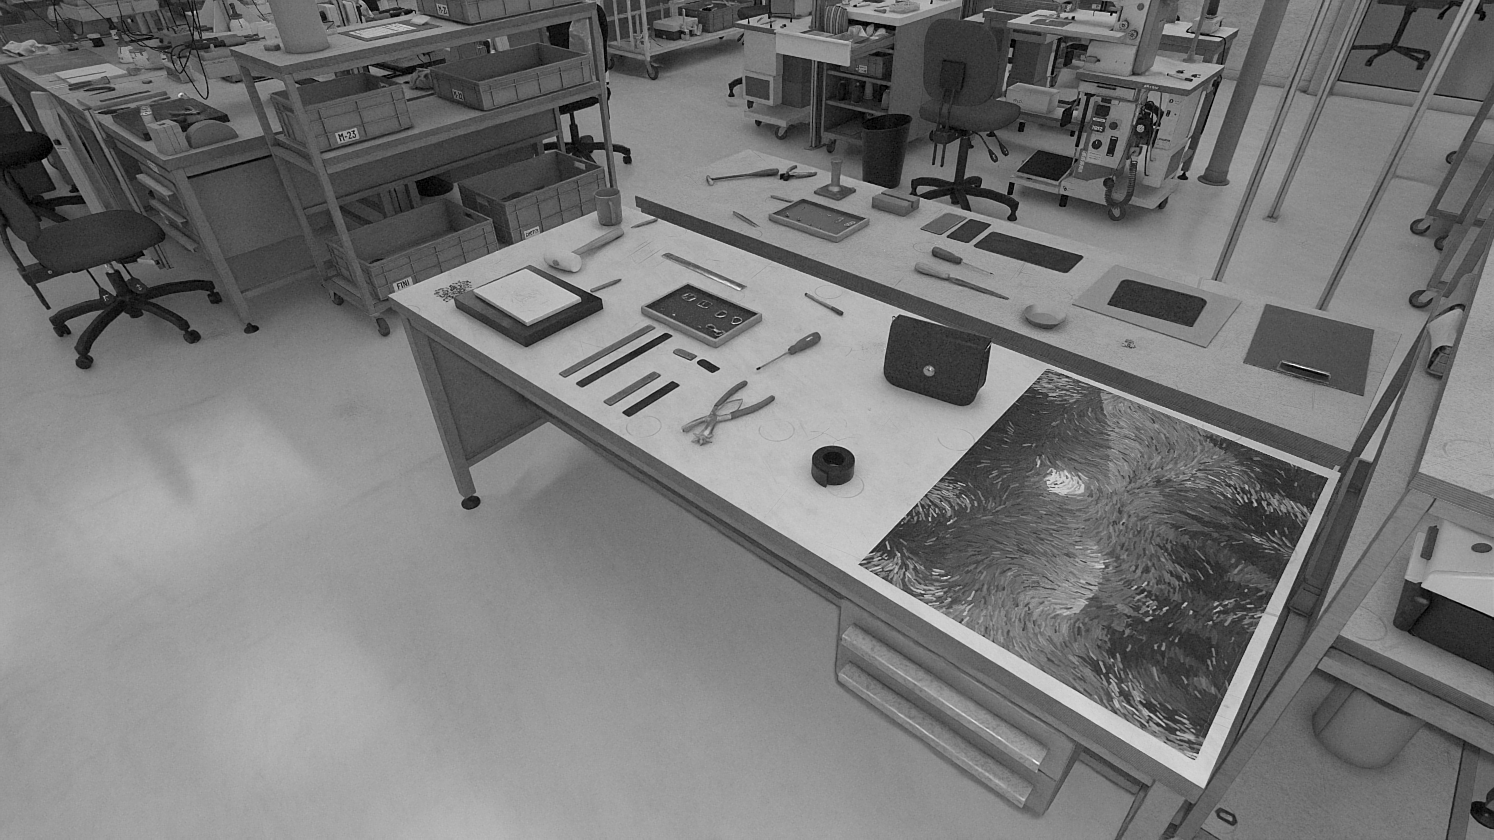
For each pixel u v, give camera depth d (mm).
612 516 2499
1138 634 1198
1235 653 1169
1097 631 1204
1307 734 1730
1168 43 4106
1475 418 1070
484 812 1765
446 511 2529
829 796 1781
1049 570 1301
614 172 3981
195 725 1947
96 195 3506
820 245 2278
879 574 1300
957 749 1308
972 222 2380
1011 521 1390
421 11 3338
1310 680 1835
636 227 2398
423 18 3181
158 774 1848
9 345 3377
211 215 3201
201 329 3456
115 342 3382
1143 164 4831
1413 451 1522
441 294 2084
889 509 1420
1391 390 2162
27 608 2245
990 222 2384
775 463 1525
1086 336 1868
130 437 2860
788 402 1681
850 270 2153
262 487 2634
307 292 3709
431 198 4591
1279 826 1576
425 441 2813
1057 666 1156
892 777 1813
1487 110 3596
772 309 1993
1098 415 1626
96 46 4419
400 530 2465
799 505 1432
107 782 1835
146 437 2858
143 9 4233
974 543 1351
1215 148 4486
